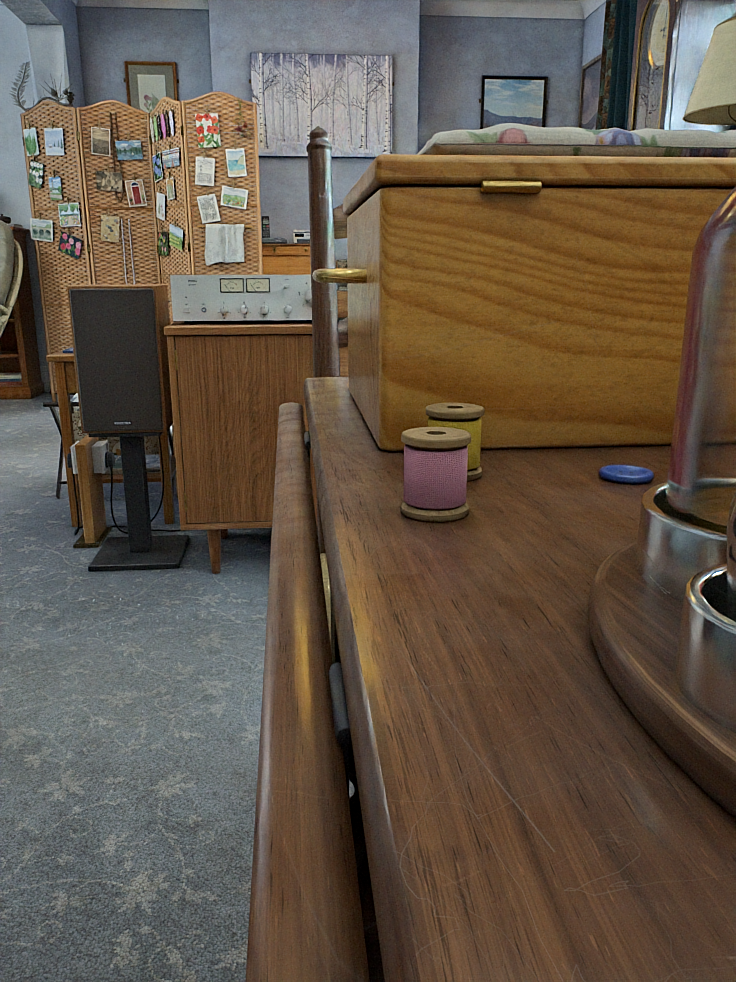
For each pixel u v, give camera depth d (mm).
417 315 406
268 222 5101
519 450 430
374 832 144
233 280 2054
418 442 300
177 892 1097
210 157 4504
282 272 4965
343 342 1055
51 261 4926
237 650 1797
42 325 5577
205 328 2011
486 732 167
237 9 4870
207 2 5106
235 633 1882
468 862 131
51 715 1536
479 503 332
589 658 199
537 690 184
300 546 350
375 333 428
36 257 4971
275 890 156
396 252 397
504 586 245
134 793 1306
